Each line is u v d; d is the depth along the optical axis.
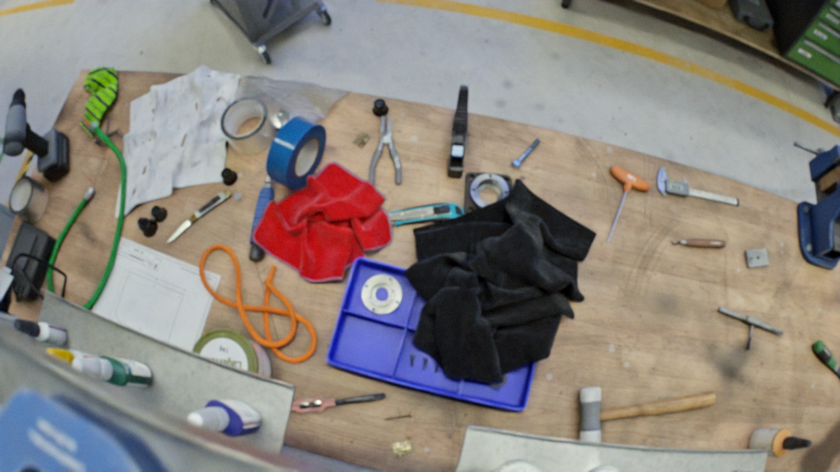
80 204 0.965
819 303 0.864
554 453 0.491
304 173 0.948
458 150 0.958
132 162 1.014
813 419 0.772
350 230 0.919
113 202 0.982
